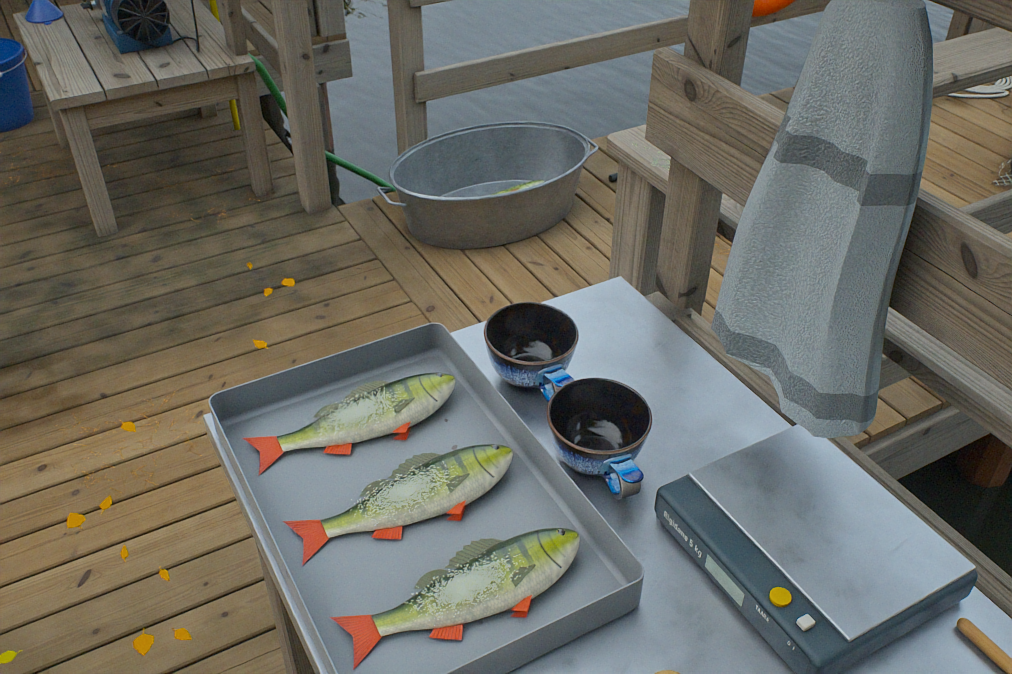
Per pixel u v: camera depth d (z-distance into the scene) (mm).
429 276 2784
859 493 892
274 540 847
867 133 748
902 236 774
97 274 2787
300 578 866
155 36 2870
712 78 983
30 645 1819
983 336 776
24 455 2214
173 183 3205
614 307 1195
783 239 856
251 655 1805
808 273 839
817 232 818
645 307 1195
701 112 1005
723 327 945
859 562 829
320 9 4160
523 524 916
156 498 2110
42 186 3186
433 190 3105
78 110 2708
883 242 776
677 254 1160
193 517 2069
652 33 3308
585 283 2760
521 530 911
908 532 855
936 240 788
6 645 1819
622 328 1161
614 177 3208
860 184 770
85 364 2469
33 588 1922
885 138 725
